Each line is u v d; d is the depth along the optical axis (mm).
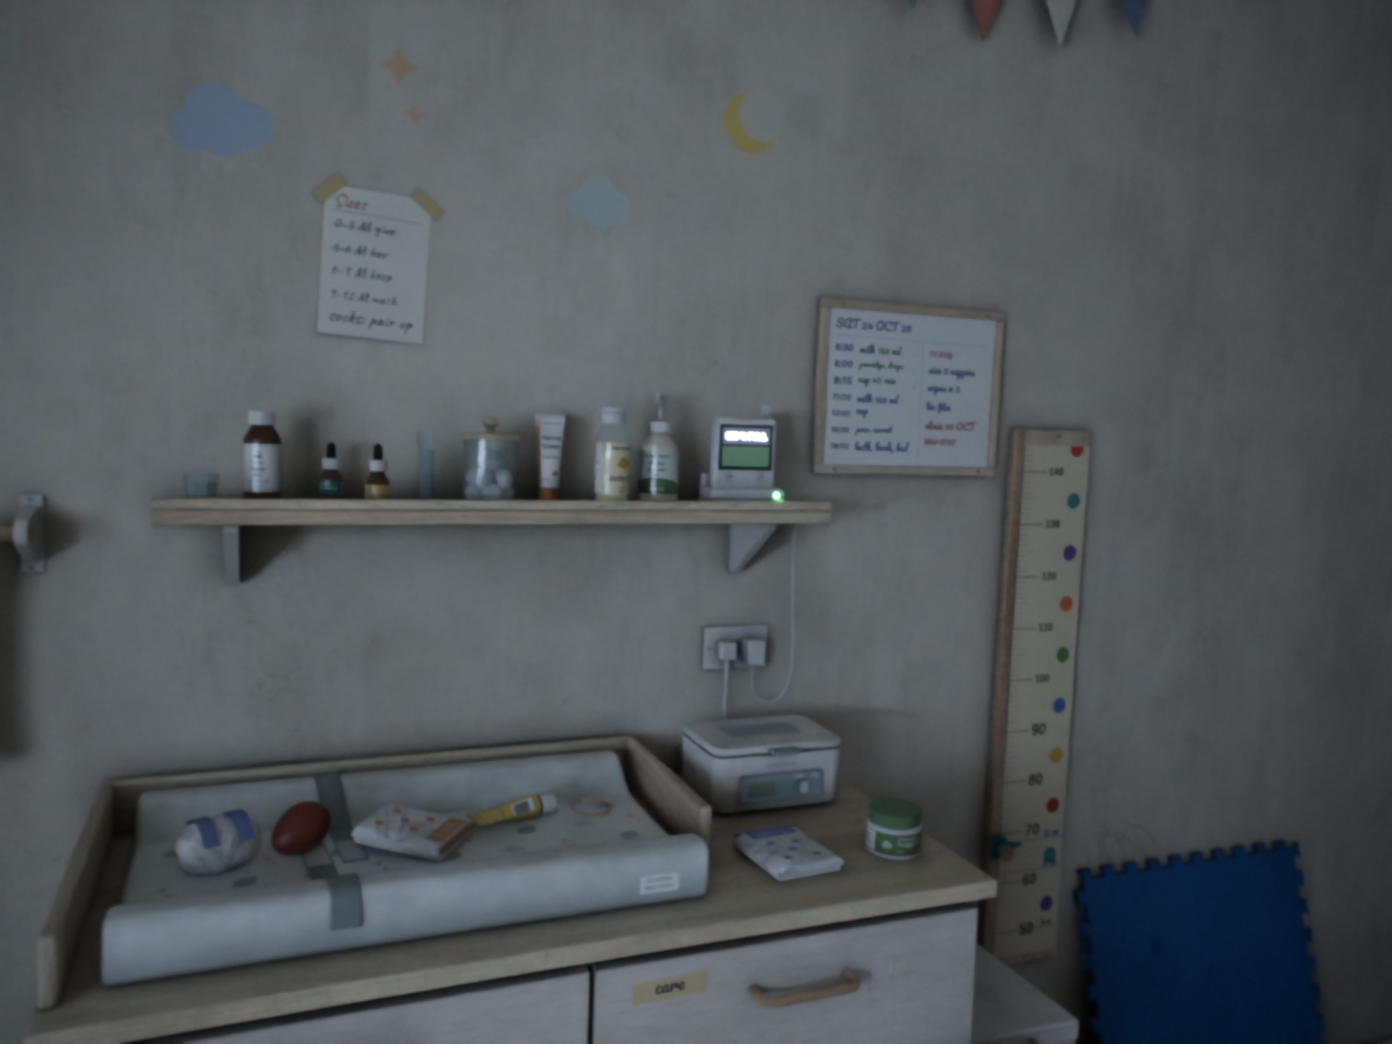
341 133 1520
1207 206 2126
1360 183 2274
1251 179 2161
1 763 1441
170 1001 1075
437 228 1582
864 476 1896
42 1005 1052
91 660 1469
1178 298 2122
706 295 1750
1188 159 2097
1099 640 2134
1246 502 2245
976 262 1939
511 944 1209
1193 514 2194
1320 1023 2331
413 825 1393
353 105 1523
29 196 1390
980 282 1946
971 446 1963
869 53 1817
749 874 1415
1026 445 2001
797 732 1699
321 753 1594
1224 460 2211
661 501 1575
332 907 1164
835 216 1824
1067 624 2079
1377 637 2434
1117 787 2190
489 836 1432
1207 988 2234
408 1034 1160
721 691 1832
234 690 1540
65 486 1437
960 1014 1441
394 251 1561
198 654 1518
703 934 1269
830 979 1358
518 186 1620
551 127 1630
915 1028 1415
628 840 1436
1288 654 2335
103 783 1462
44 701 1453
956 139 1898
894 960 1392
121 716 1489
